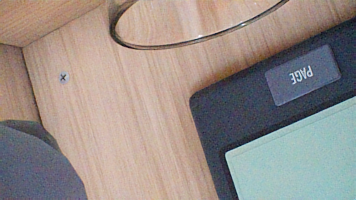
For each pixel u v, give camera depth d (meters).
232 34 0.446
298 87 0.407
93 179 0.477
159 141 0.460
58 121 0.490
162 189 0.457
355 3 0.418
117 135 0.472
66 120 0.488
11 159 0.060
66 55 0.491
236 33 0.445
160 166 0.458
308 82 0.405
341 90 0.400
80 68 0.486
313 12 0.427
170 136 0.457
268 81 0.415
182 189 0.452
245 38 0.442
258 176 0.415
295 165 0.407
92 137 0.479
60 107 0.490
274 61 0.417
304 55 0.407
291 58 0.413
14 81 0.494
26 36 0.494
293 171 0.407
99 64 0.481
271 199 0.411
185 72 0.456
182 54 0.458
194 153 0.450
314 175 0.402
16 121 0.067
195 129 0.451
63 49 0.492
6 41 0.493
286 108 0.412
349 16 0.418
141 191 0.462
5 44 0.500
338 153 0.398
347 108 0.398
